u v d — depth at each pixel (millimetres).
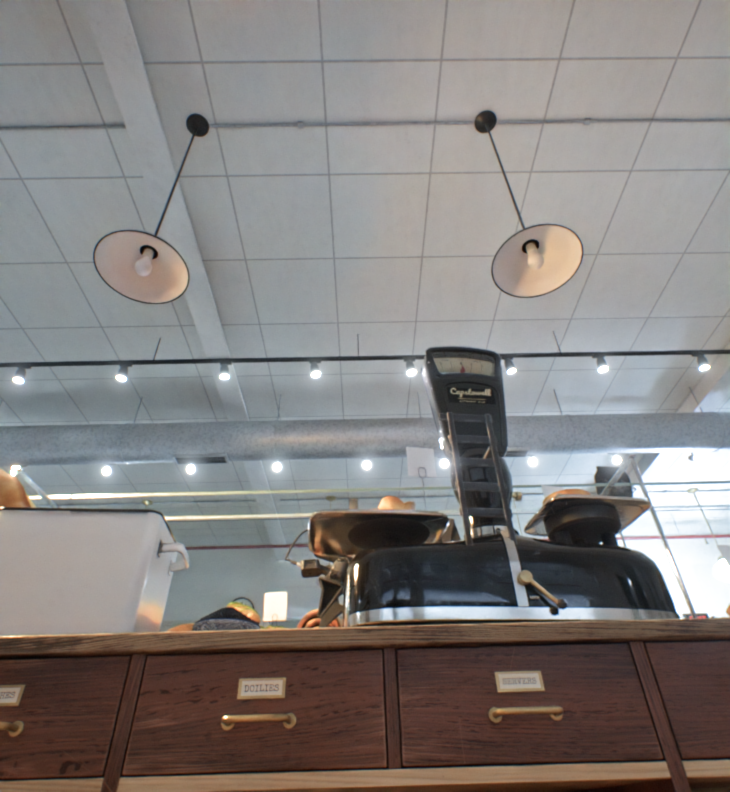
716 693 806
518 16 2572
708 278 3874
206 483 6043
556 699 802
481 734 774
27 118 2890
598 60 2731
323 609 1218
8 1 2478
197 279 3477
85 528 1012
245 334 4212
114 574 965
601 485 1679
